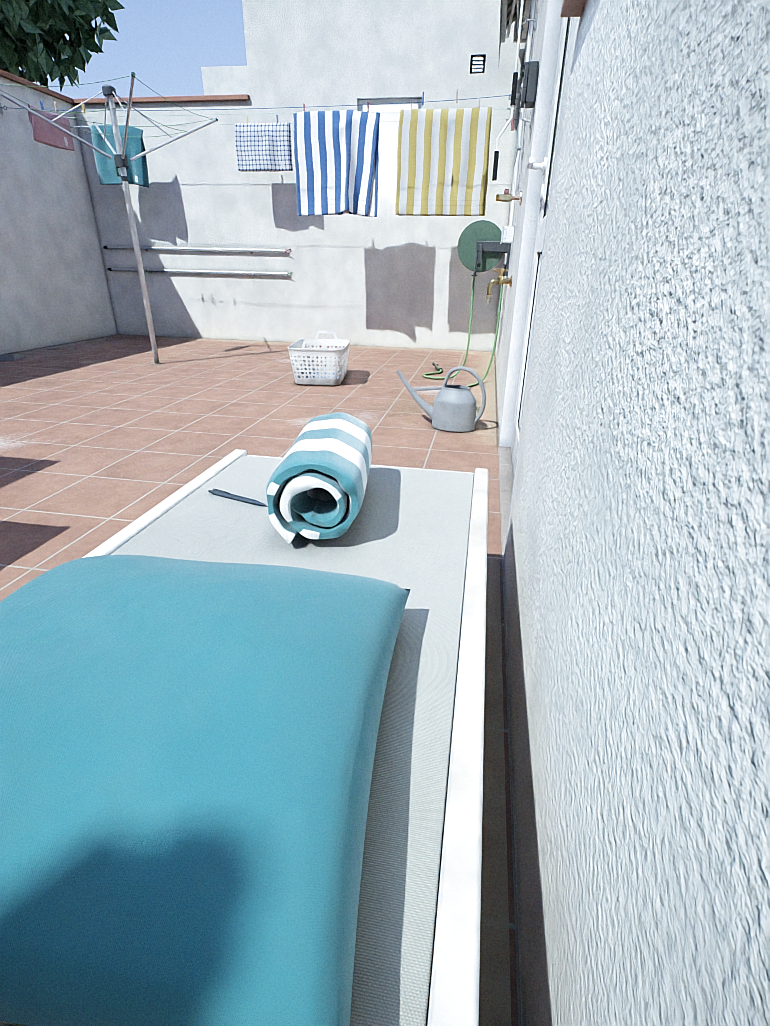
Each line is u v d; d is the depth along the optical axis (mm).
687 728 233
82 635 439
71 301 4940
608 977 305
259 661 416
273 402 3004
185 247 5109
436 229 4682
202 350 4709
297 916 284
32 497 1742
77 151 4852
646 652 291
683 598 249
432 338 5074
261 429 2511
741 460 207
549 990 449
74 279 4952
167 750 342
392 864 392
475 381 3685
